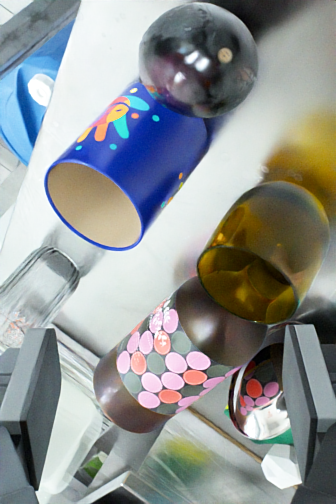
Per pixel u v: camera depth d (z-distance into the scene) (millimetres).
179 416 821
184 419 822
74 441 879
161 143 460
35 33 855
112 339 805
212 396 780
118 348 628
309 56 416
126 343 617
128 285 704
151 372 585
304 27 404
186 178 493
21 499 120
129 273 687
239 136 489
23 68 1279
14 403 151
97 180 517
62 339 846
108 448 1068
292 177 490
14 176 1944
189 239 600
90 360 846
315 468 131
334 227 504
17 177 1946
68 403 886
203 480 794
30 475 154
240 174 514
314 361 161
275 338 601
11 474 132
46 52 1274
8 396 153
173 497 772
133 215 508
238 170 512
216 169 523
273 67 434
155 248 635
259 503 805
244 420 583
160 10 447
